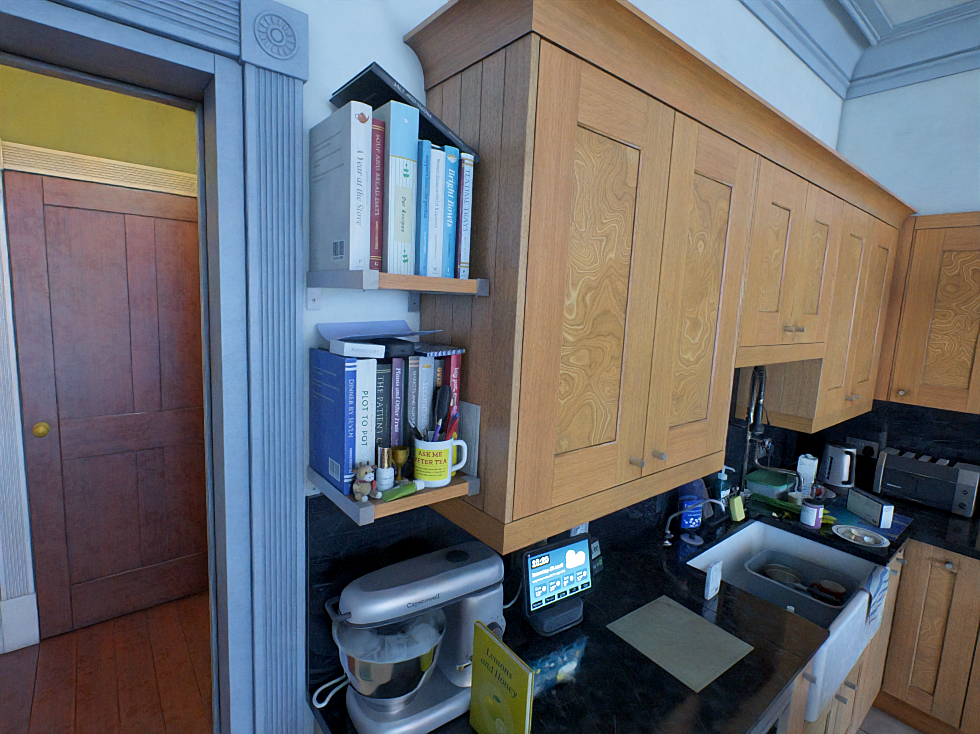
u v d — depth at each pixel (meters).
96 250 2.072
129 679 1.936
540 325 0.937
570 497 1.067
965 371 2.358
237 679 0.996
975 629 1.933
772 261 1.589
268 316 0.924
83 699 1.834
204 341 1.076
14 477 1.993
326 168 0.884
